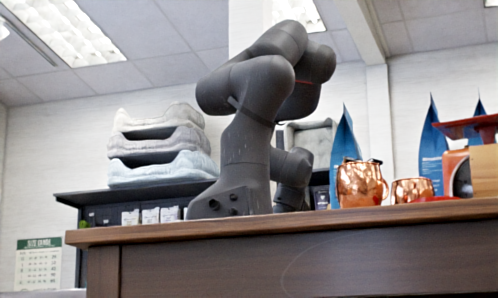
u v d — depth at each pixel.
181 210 7.487
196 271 1.637
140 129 7.234
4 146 8.324
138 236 1.650
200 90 1.915
